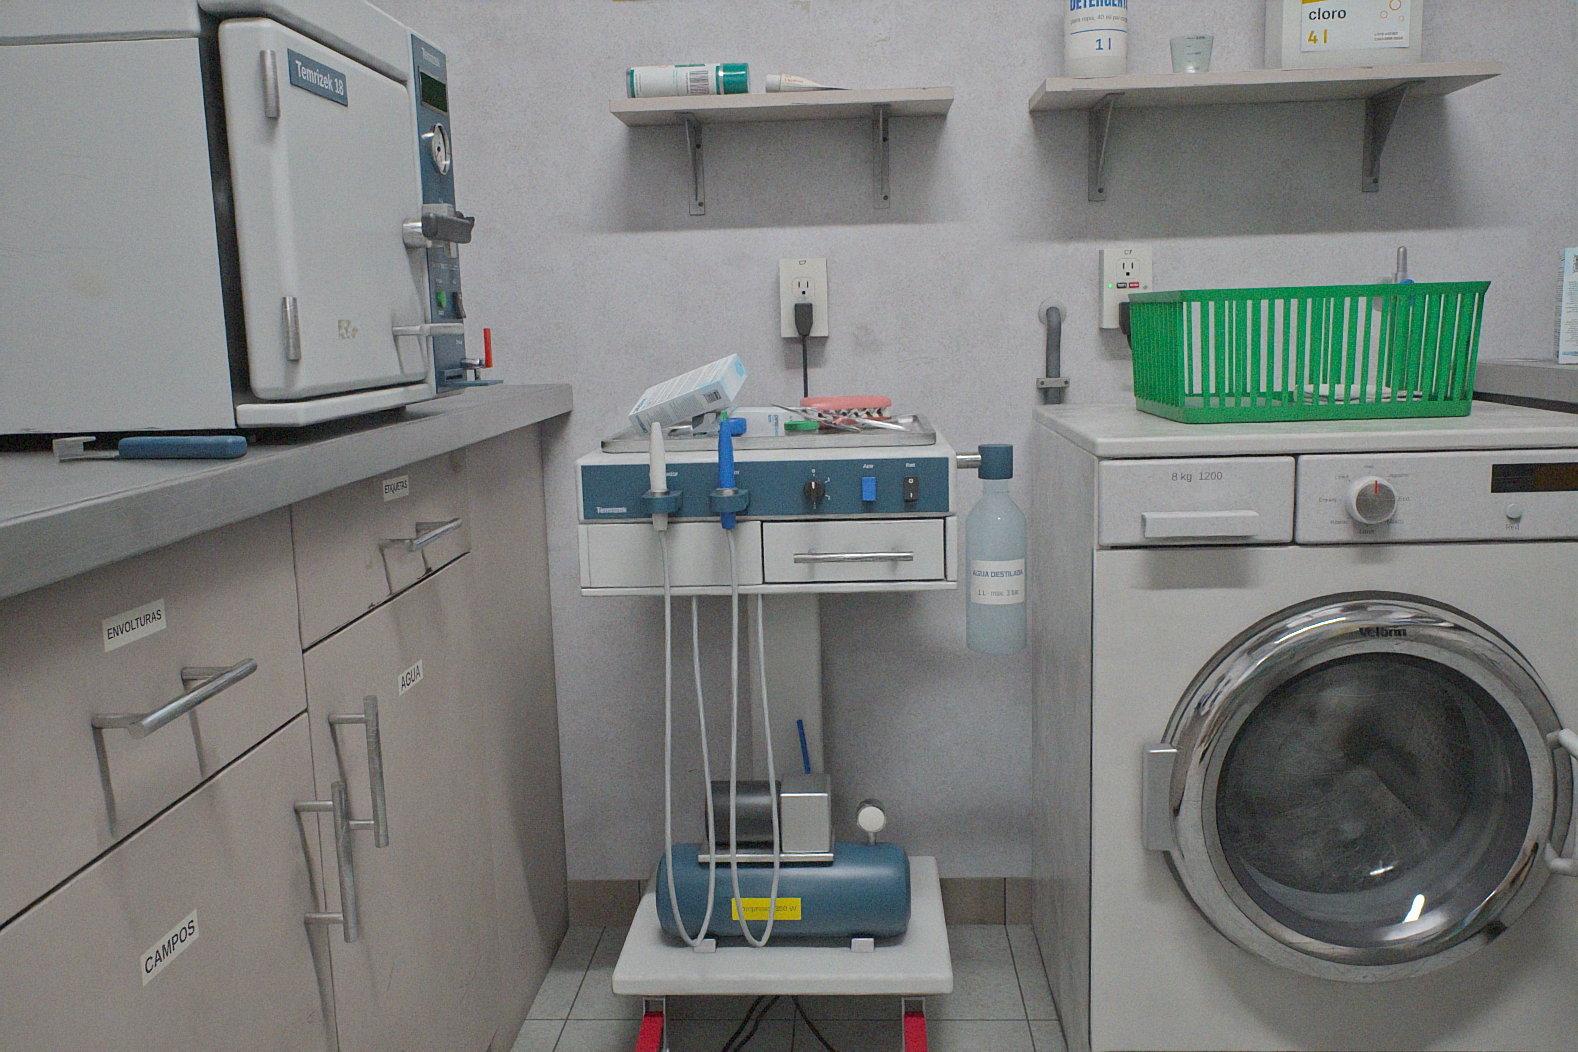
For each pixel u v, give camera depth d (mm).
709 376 1770
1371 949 1482
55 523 732
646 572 1597
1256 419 1579
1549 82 1908
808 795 1720
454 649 1538
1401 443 1430
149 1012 875
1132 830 1517
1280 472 1440
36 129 1048
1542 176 1929
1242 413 1577
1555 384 1655
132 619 863
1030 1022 1853
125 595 857
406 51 1339
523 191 2011
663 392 1811
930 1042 1810
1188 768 1457
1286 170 1947
